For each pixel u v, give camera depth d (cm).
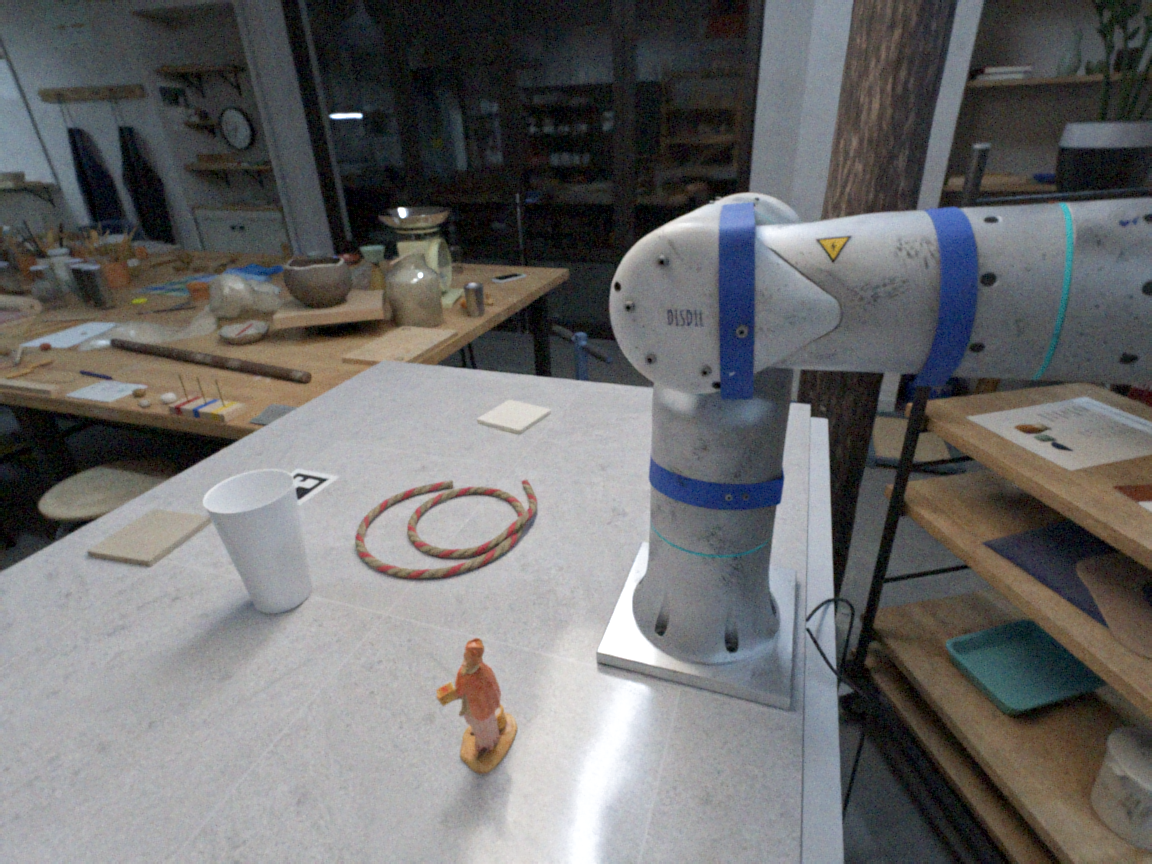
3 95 463.3
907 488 132.1
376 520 86.1
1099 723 120.7
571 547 79.5
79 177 465.0
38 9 421.5
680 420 51.8
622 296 41.8
